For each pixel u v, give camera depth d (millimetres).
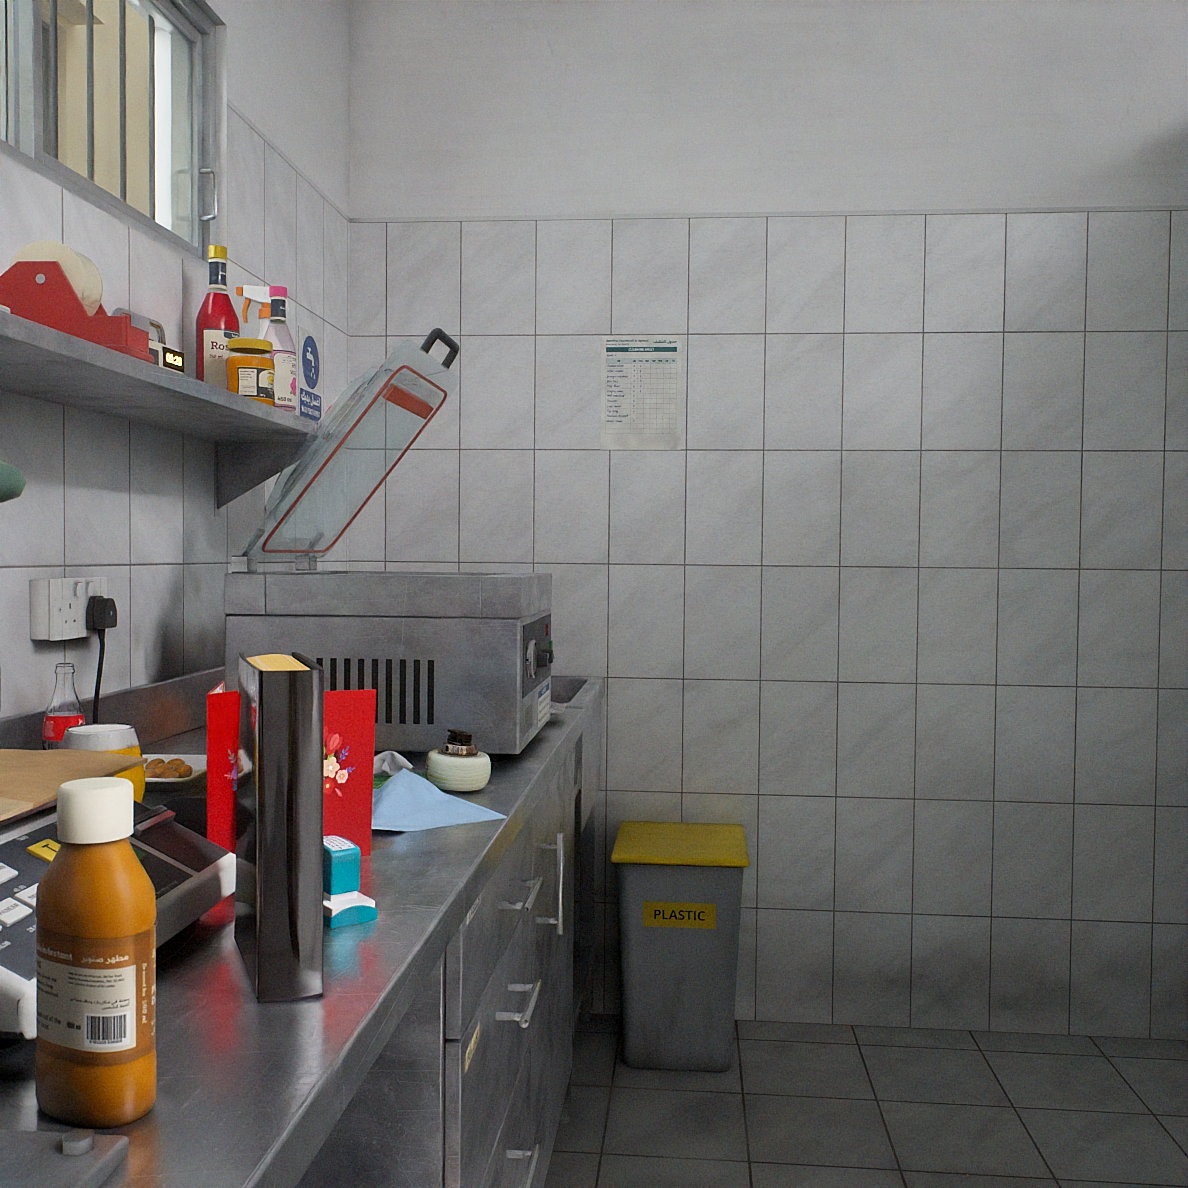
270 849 837
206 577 2217
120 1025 653
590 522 3072
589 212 3047
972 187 2962
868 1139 2458
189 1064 740
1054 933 3001
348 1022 807
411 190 3086
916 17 2961
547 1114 2052
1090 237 2941
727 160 3013
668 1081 2718
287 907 839
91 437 1789
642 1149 2407
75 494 1745
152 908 669
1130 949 2986
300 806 840
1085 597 2969
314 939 849
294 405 2128
